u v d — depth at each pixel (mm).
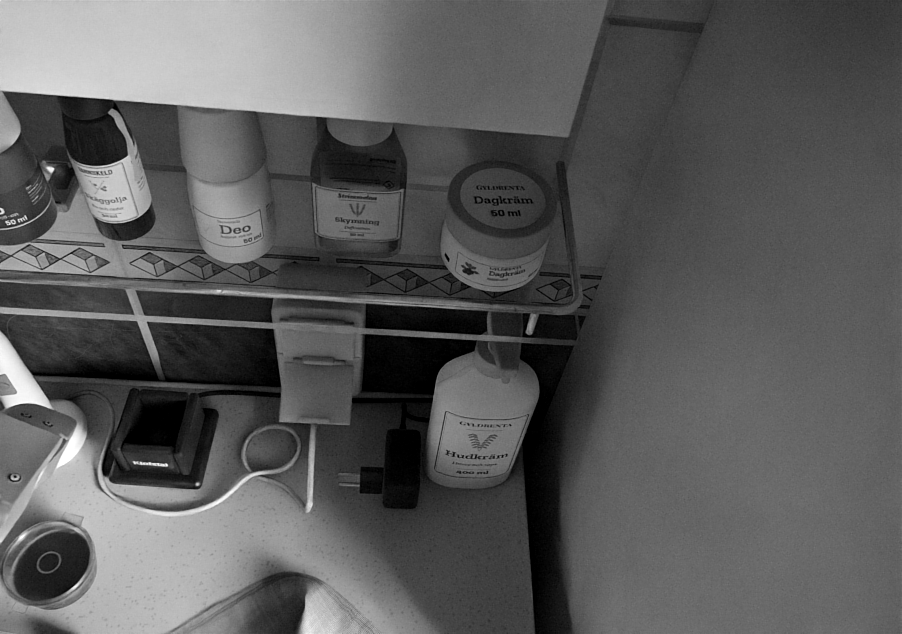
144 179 425
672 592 411
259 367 683
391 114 266
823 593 275
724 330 367
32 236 430
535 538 763
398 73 253
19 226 420
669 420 430
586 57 249
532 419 763
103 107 377
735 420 350
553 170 499
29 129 469
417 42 244
